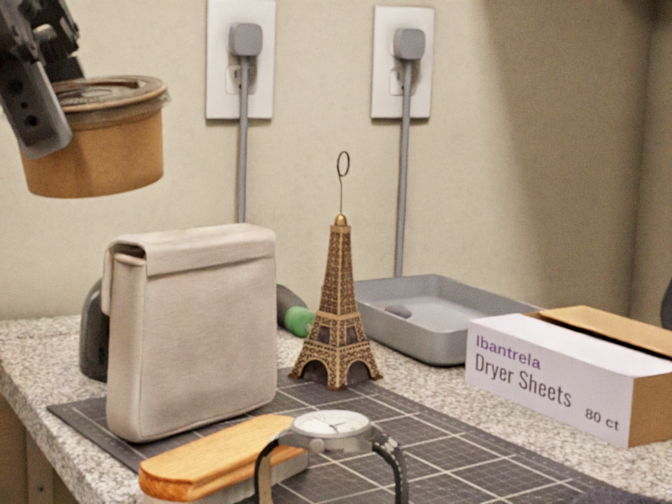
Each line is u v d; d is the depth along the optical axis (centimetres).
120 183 53.6
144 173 54.4
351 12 119.9
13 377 92.4
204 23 113.3
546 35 130.9
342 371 91.1
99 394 88.7
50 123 50.3
